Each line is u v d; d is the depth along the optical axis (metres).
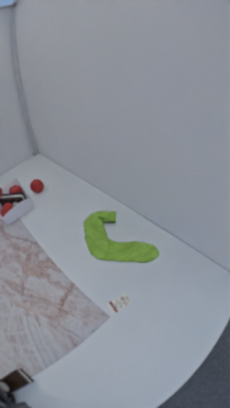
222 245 0.362
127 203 0.574
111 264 0.443
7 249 0.471
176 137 0.301
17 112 0.664
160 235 0.499
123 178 0.508
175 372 0.207
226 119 0.200
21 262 0.442
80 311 0.349
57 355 0.257
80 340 0.293
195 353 0.236
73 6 0.155
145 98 0.288
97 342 0.292
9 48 0.375
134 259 0.435
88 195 0.632
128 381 0.206
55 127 0.602
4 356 0.218
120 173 0.504
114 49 0.236
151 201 0.480
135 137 0.378
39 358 0.242
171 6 0.087
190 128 0.266
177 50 0.167
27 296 0.368
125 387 0.192
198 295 0.354
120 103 0.338
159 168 0.386
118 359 0.256
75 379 0.209
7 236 0.508
